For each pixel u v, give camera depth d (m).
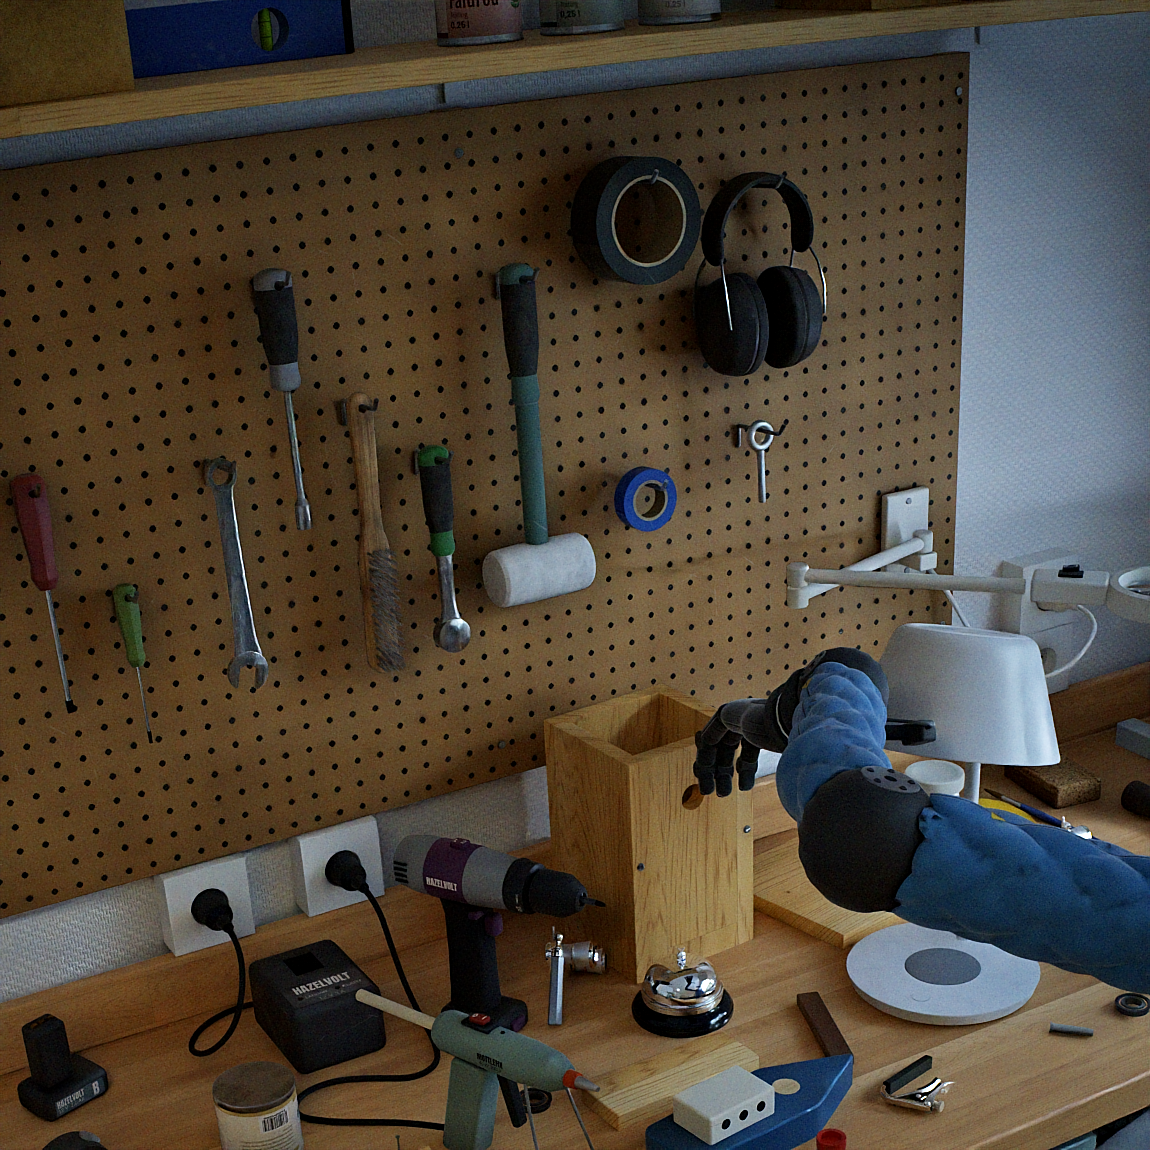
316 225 1.666
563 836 1.941
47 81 1.344
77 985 1.840
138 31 1.487
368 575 1.767
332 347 1.716
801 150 1.861
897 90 1.885
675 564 1.980
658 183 1.747
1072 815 2.160
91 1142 1.607
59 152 1.567
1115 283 2.144
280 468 1.738
